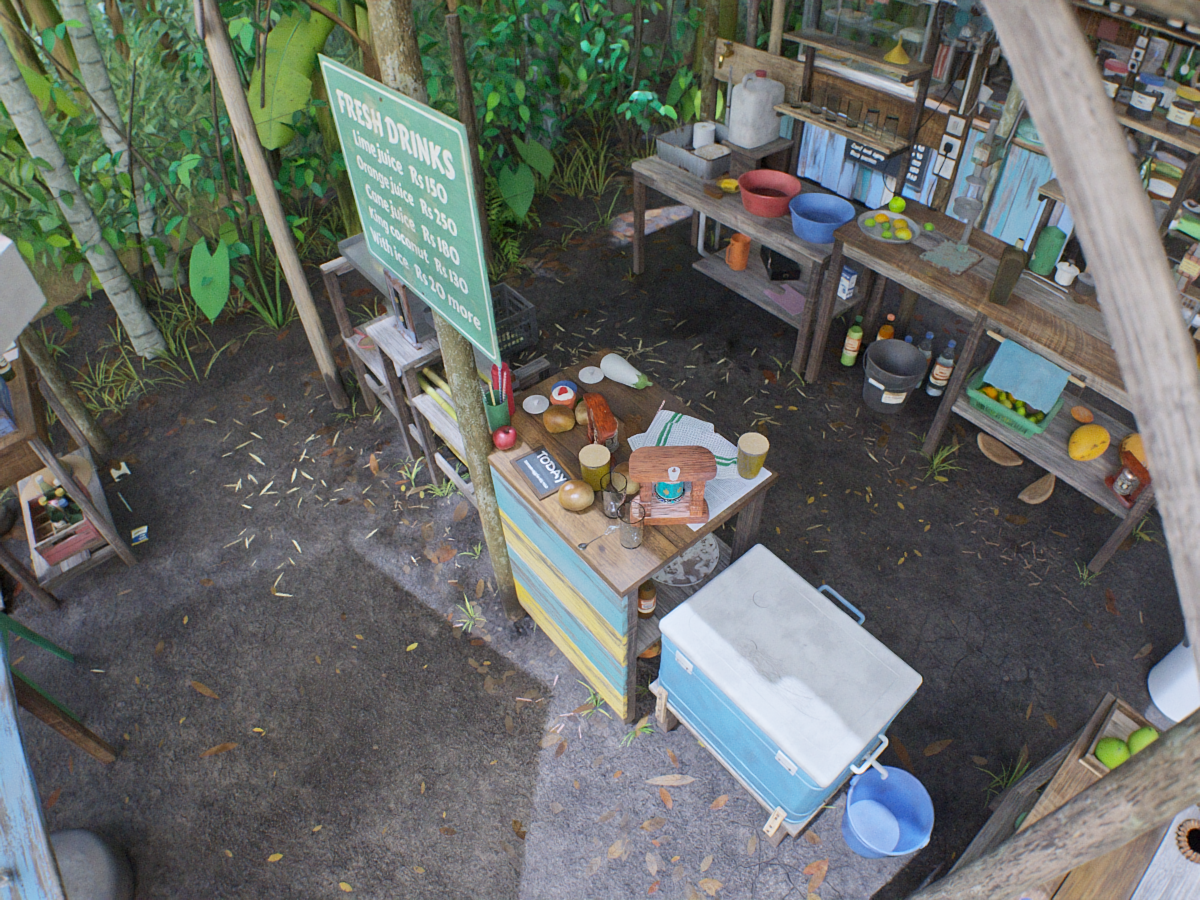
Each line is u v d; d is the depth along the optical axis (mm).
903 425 3307
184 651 2488
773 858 2000
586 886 1955
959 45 5504
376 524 2921
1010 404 2809
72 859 1837
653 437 1986
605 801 2135
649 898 1930
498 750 2253
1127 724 1511
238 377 3611
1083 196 434
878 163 4512
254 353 3726
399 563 2782
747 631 1793
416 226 1411
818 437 3256
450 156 1144
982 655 2454
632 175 5088
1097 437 2597
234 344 3740
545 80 4627
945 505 2957
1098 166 416
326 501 3010
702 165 3557
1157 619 2515
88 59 3058
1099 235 437
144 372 3583
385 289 2625
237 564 2773
